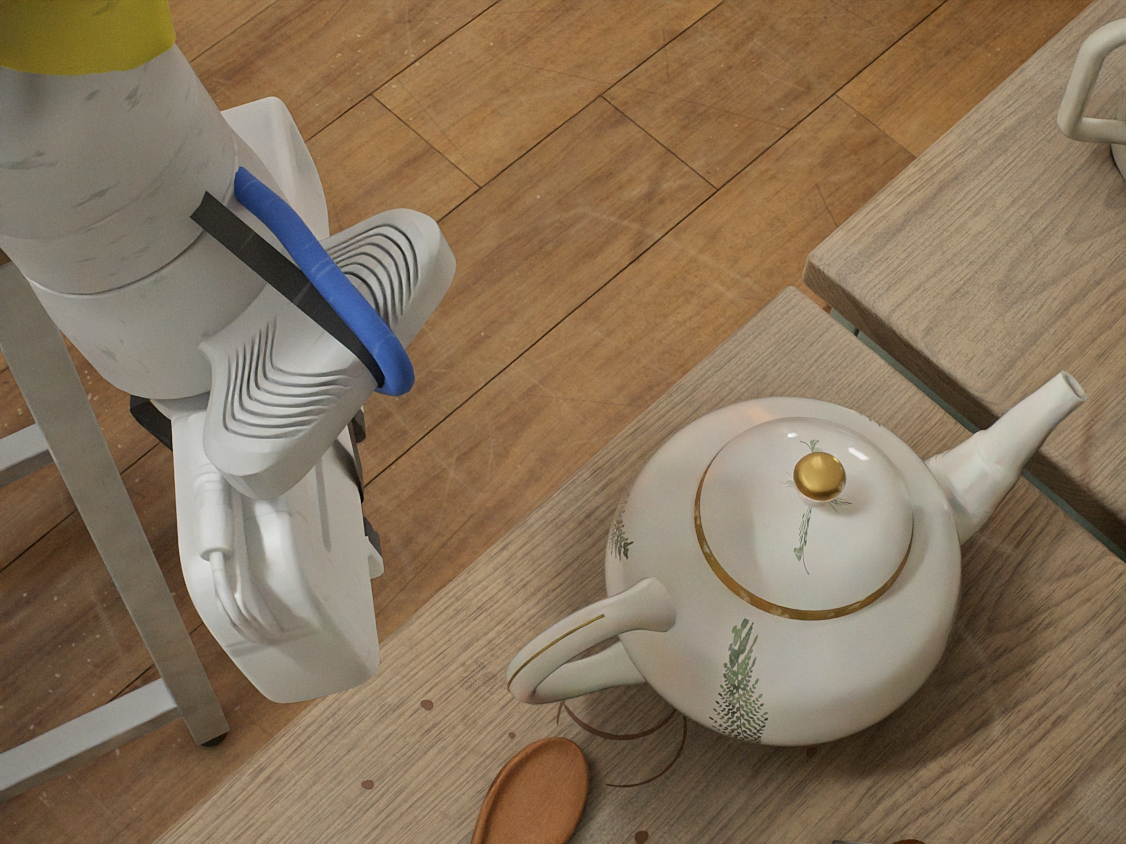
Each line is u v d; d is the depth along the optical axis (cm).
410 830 73.5
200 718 158.8
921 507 70.3
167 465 179.9
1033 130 95.6
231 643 51.4
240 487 48.2
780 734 69.9
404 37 206.7
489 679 76.8
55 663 169.5
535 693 69.6
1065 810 74.9
